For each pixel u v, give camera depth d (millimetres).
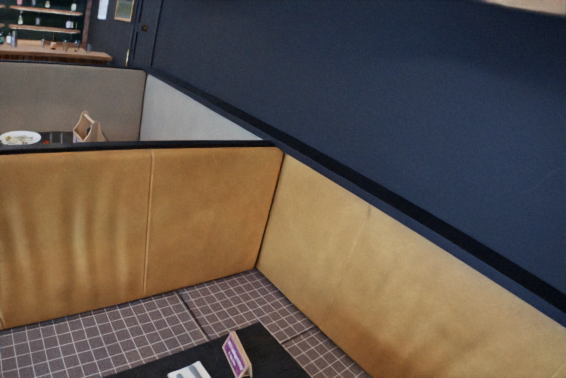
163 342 1262
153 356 1185
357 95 1401
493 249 1027
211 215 1461
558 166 855
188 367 873
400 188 1289
